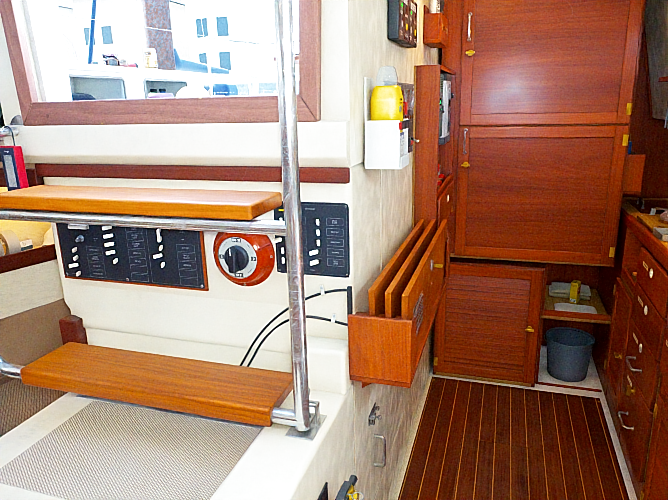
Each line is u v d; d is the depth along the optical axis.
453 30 2.319
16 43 1.308
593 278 2.871
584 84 2.210
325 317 1.270
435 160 1.880
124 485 1.134
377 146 1.219
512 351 2.589
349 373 1.237
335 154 1.124
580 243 2.379
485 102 2.345
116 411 1.410
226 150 1.200
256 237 1.247
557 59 2.216
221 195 1.075
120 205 1.060
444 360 2.712
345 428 1.240
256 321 1.322
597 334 2.782
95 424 1.355
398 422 1.948
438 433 2.276
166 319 1.402
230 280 1.286
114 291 1.447
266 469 0.979
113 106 1.271
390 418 1.788
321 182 1.167
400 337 1.173
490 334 2.601
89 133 1.304
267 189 1.227
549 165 2.333
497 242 2.490
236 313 1.337
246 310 1.328
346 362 1.214
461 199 2.484
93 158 1.326
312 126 1.127
